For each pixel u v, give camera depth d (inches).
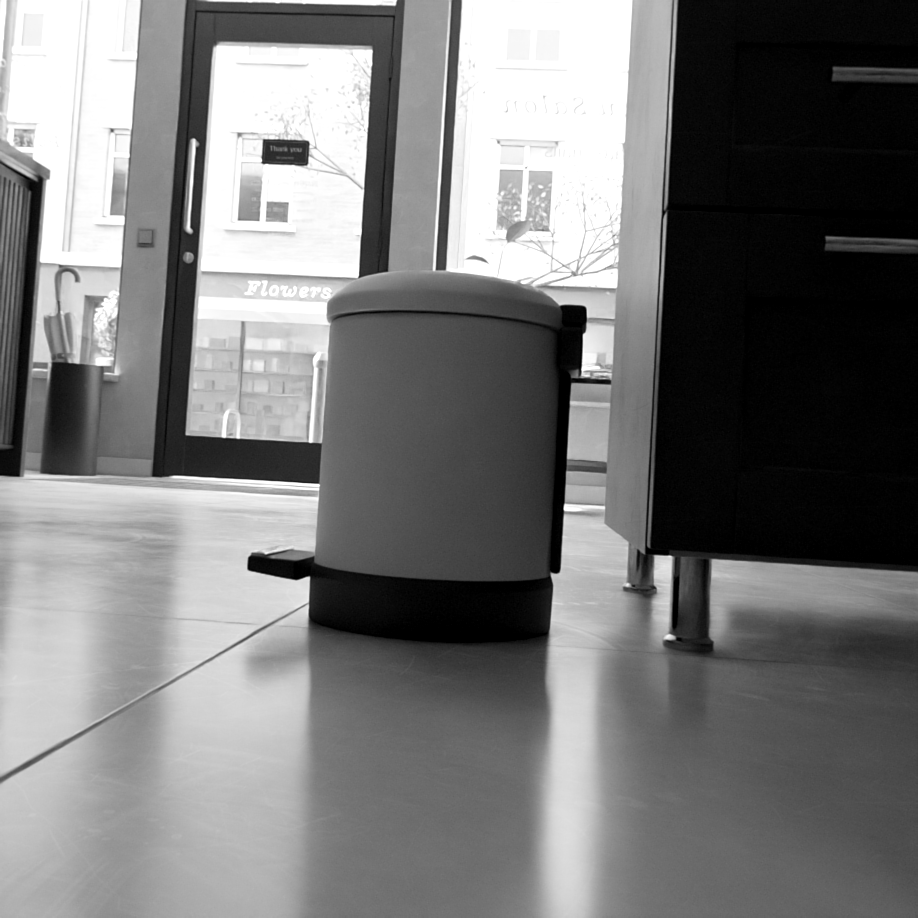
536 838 13.73
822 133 28.53
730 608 40.31
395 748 17.67
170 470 180.07
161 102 182.80
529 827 14.14
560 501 31.62
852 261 28.04
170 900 11.18
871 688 25.59
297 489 153.30
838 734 20.57
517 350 29.74
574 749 18.29
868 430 28.03
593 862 13.00
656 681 24.88
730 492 27.96
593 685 23.96
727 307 28.22
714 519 27.95
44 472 164.10
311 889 11.68
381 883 11.96
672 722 20.76
